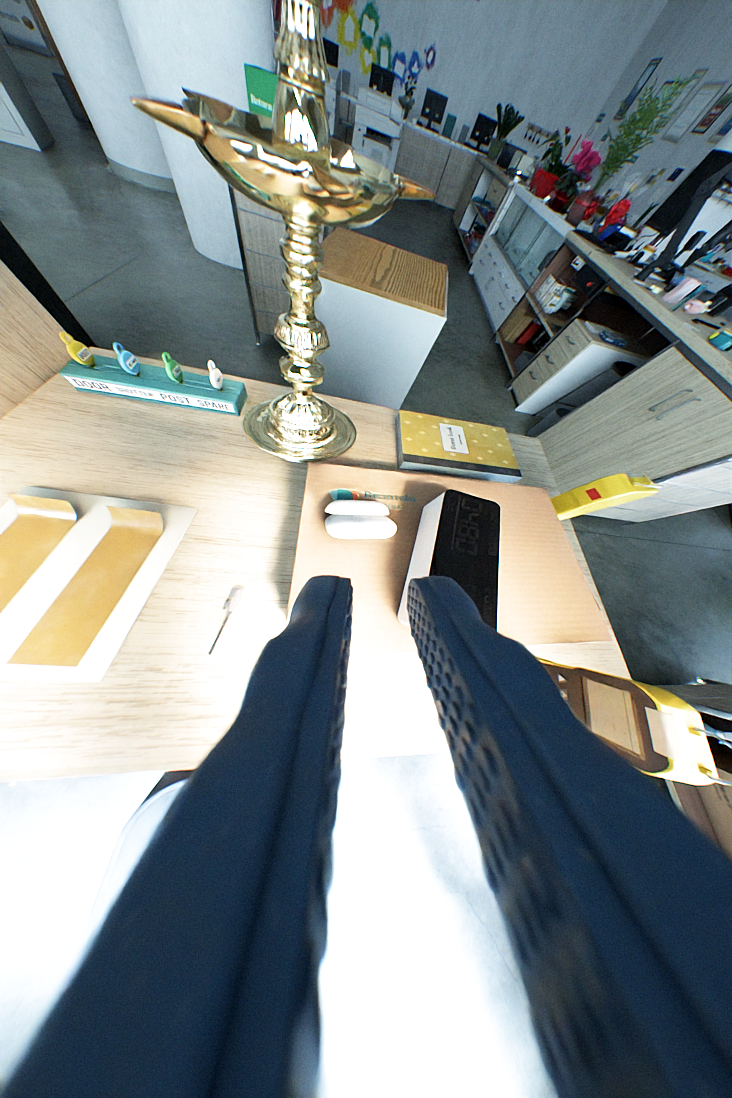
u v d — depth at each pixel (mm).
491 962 706
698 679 1291
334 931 673
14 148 2502
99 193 2440
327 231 1244
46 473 260
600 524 1718
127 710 190
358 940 675
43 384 322
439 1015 646
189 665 211
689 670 1313
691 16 4297
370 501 220
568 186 2378
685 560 1734
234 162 108
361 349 1191
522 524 272
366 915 698
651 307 1286
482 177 4199
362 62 5469
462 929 724
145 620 219
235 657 221
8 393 291
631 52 5221
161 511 264
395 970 665
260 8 1369
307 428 291
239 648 224
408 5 4919
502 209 3248
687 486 1160
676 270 1571
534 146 6352
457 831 821
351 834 765
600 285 1622
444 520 197
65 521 238
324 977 636
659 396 1190
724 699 981
